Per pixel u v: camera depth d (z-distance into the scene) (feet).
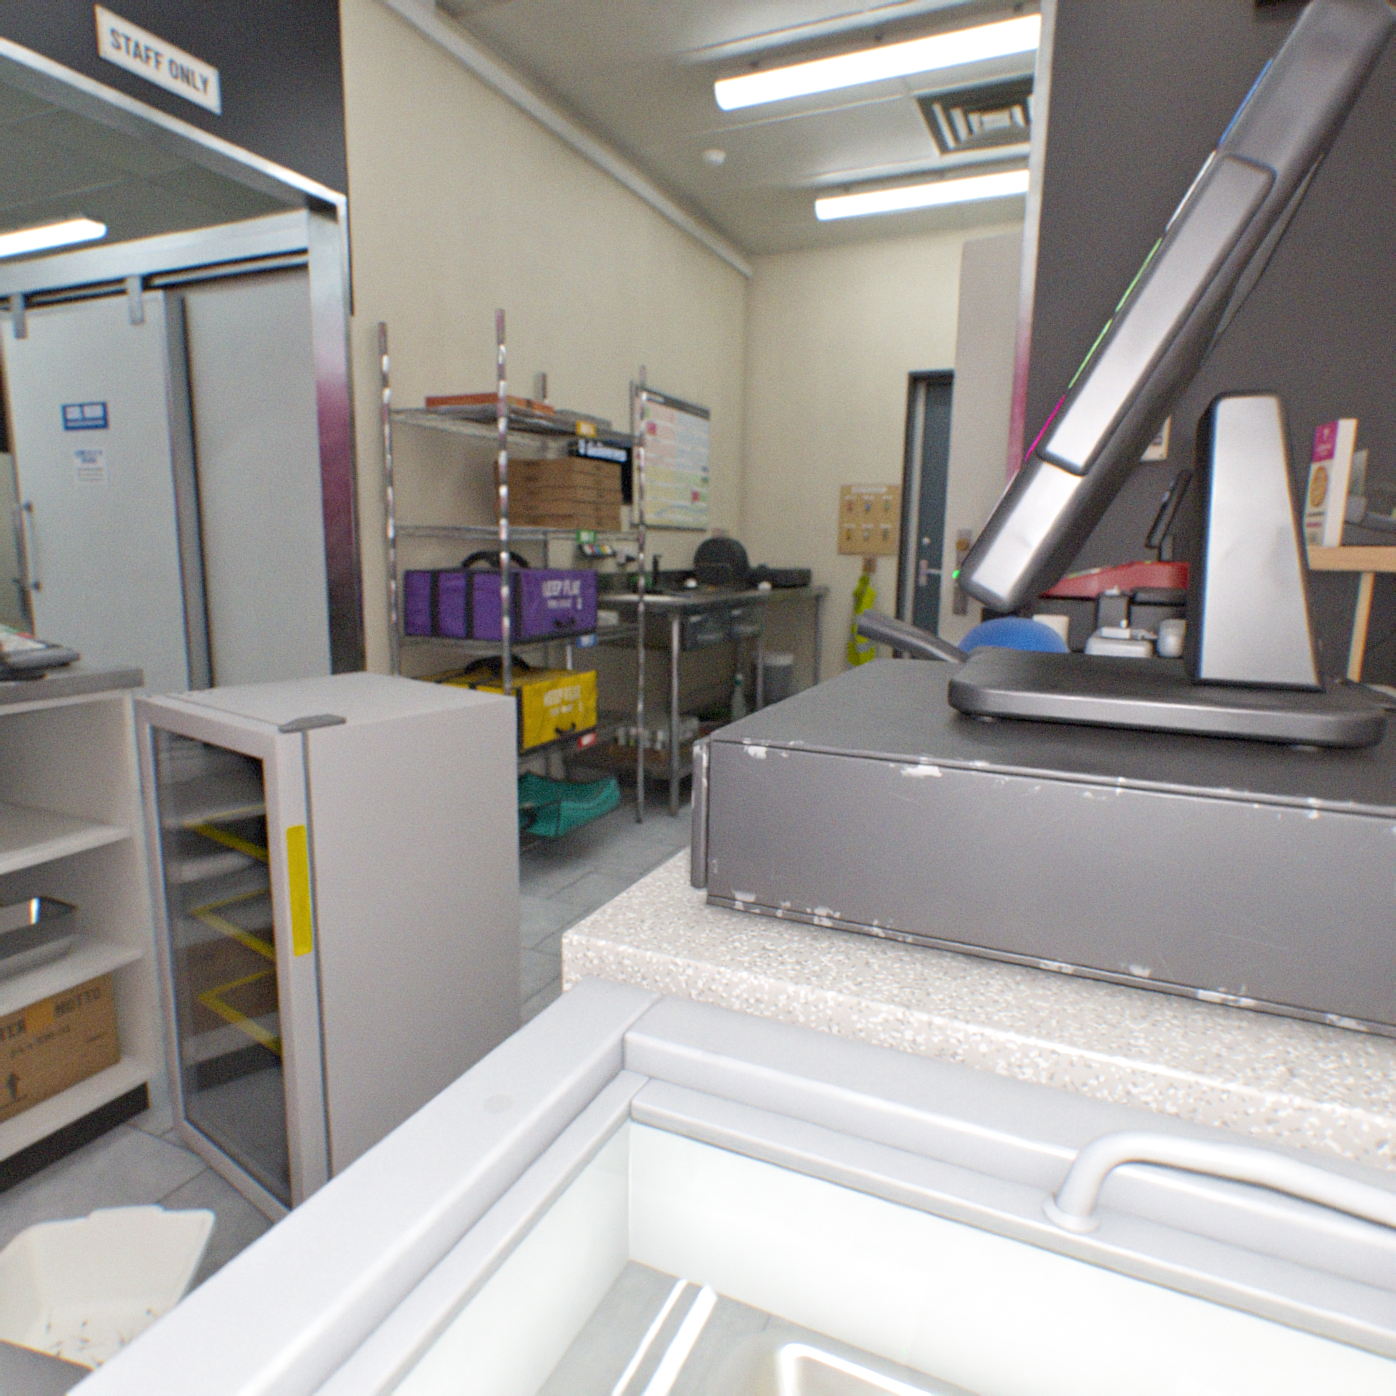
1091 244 7.404
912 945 1.634
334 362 8.993
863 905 1.623
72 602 13.181
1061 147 7.392
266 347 11.287
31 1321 4.259
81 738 5.586
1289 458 1.700
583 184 12.451
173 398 11.732
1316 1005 1.348
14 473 13.293
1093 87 7.239
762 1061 1.375
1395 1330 0.985
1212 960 1.398
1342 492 5.040
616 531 10.987
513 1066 1.351
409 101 9.424
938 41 9.850
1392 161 6.544
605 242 13.085
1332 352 6.850
